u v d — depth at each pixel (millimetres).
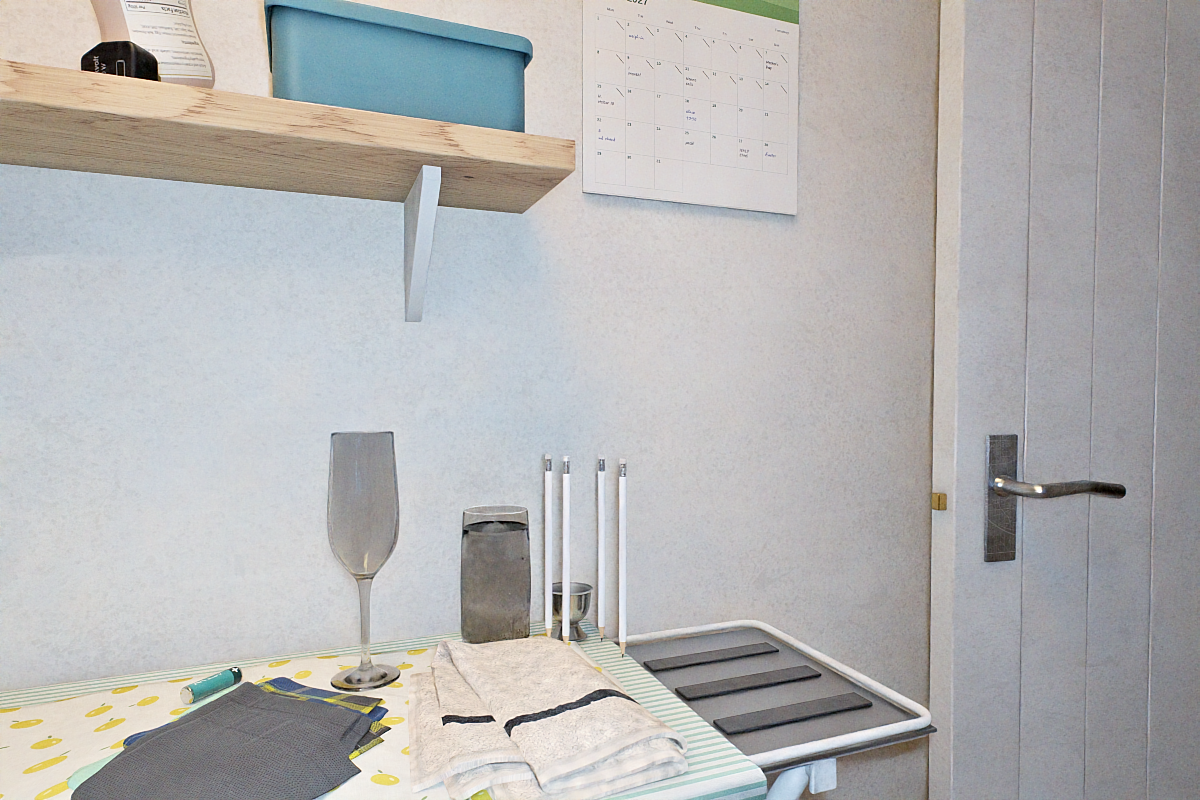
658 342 892
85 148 599
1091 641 896
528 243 826
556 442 846
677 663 736
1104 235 881
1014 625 867
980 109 832
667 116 878
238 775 440
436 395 792
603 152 848
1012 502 855
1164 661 926
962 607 848
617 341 871
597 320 861
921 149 1042
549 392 841
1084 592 891
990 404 849
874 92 1006
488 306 811
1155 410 910
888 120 1017
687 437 912
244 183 699
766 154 933
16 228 648
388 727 542
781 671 716
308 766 459
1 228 644
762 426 954
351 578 764
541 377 837
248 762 451
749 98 921
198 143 585
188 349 701
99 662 682
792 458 974
